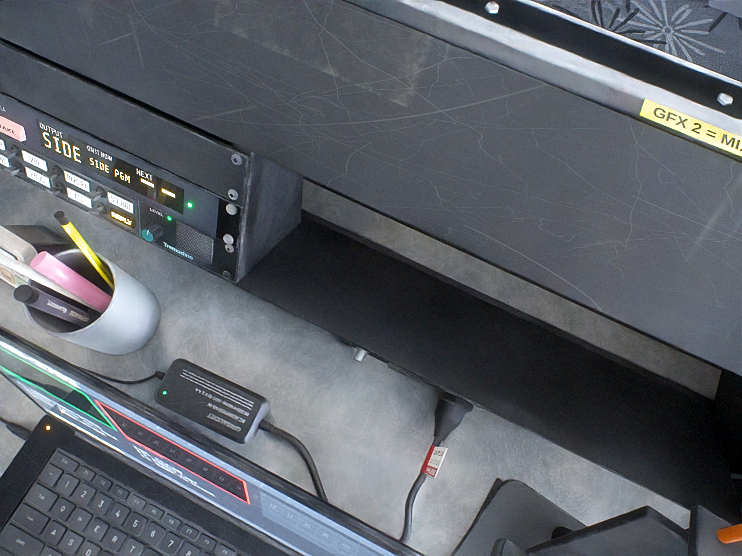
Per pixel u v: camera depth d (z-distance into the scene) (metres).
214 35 0.317
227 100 0.340
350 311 0.458
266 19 0.299
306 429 0.483
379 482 0.469
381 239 0.552
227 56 0.322
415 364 0.431
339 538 0.279
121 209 0.443
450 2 0.261
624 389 0.482
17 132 0.424
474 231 0.327
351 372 0.502
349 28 0.284
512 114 0.278
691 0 1.699
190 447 0.267
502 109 0.278
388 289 0.497
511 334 0.498
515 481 0.464
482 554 0.443
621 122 0.260
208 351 0.504
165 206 0.416
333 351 0.509
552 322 0.527
